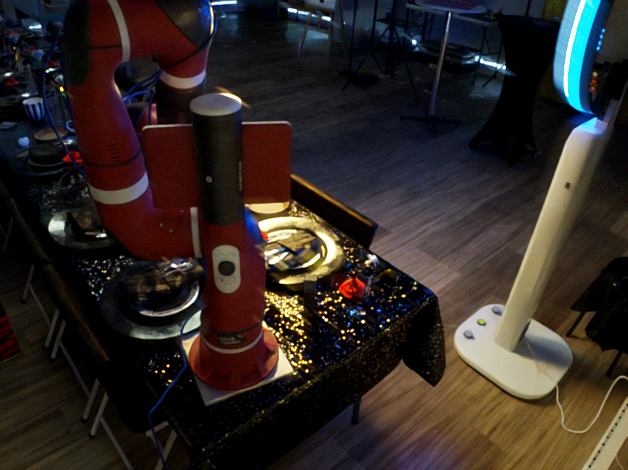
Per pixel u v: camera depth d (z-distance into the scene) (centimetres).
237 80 518.4
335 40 701.0
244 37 693.0
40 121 218.2
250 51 625.5
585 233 296.8
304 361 110.4
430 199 322.3
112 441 157.0
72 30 63.6
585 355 211.1
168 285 125.0
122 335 113.8
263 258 97.5
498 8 548.9
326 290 131.1
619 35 126.4
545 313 233.8
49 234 142.9
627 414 154.5
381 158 371.2
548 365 199.8
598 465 134.0
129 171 80.7
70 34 63.9
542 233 171.3
